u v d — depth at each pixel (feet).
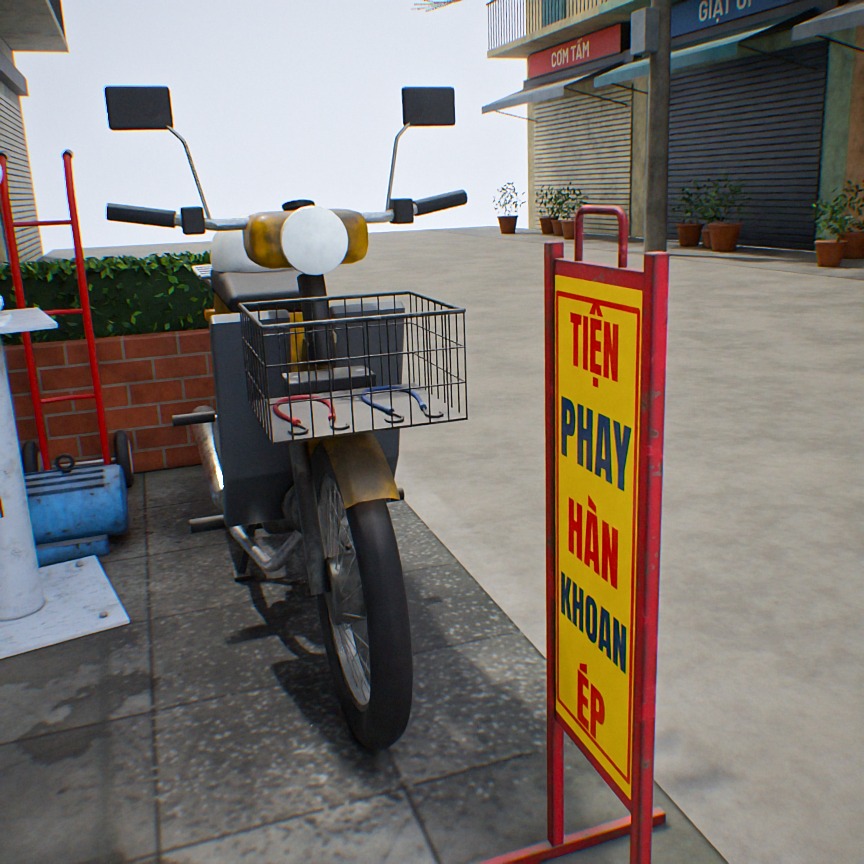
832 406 12.251
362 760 5.012
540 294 25.549
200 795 4.770
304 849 4.352
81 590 7.224
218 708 5.569
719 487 9.237
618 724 3.429
